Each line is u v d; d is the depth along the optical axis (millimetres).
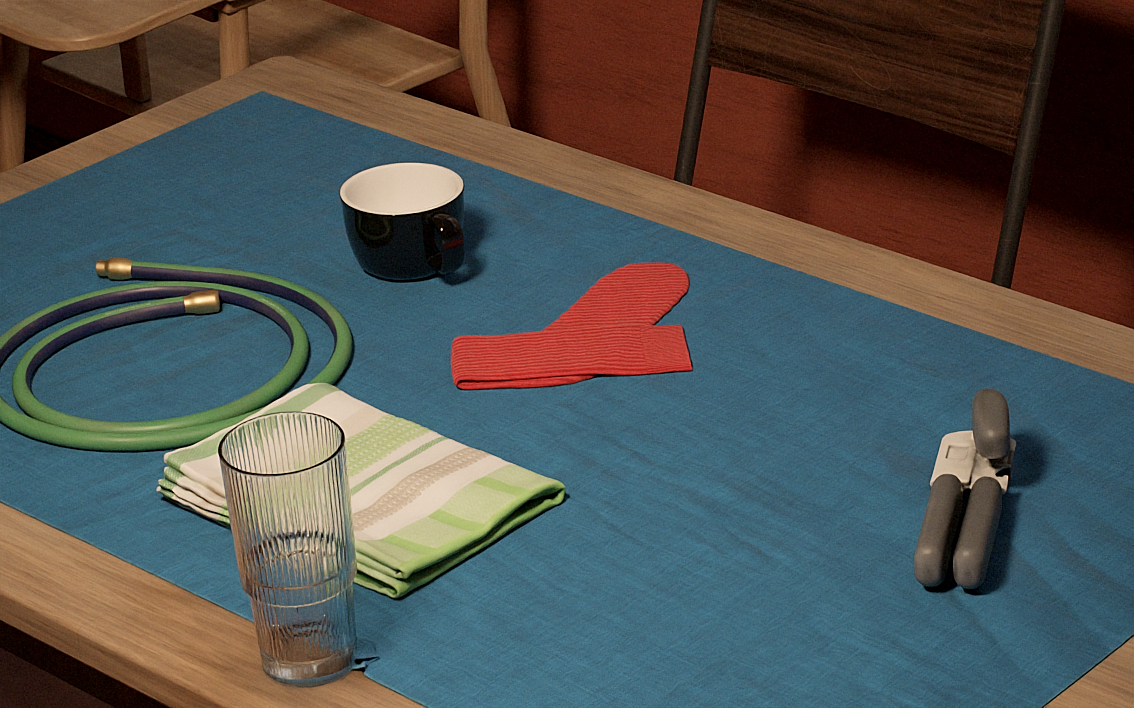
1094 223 3321
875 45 3024
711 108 3627
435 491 2244
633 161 3743
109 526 2260
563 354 2431
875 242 3536
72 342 2507
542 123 3822
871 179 3505
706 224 2635
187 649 2119
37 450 2360
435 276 2575
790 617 2114
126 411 2405
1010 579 2141
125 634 2139
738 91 3589
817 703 2026
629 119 3721
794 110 3543
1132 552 2163
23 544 2246
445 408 2384
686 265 2569
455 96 3908
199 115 2880
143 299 2561
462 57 3480
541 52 3778
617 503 2252
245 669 2095
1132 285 3318
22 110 3551
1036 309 2476
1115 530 2188
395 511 2231
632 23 3661
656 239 2613
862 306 2493
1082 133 3288
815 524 2214
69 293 2581
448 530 2202
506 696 2051
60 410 2411
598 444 2326
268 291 2557
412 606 2149
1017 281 3420
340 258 2612
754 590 2145
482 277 2569
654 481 2276
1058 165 3325
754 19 3104
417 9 3895
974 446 2255
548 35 3760
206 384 2436
